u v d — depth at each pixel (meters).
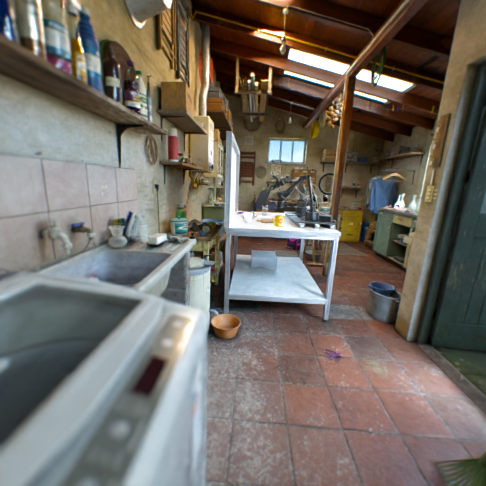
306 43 2.923
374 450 1.229
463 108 1.714
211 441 1.243
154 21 1.940
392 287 2.526
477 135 1.783
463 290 1.932
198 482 0.684
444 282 1.951
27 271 0.932
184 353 0.516
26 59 0.702
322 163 5.928
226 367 1.743
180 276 1.615
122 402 0.381
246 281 2.671
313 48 2.950
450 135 1.763
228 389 1.558
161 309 0.595
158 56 2.048
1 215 0.829
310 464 1.157
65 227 1.113
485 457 1.007
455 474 1.097
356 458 1.190
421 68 2.936
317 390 1.577
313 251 4.095
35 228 0.960
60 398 0.339
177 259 1.244
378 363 1.839
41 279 0.653
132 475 0.300
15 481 0.248
